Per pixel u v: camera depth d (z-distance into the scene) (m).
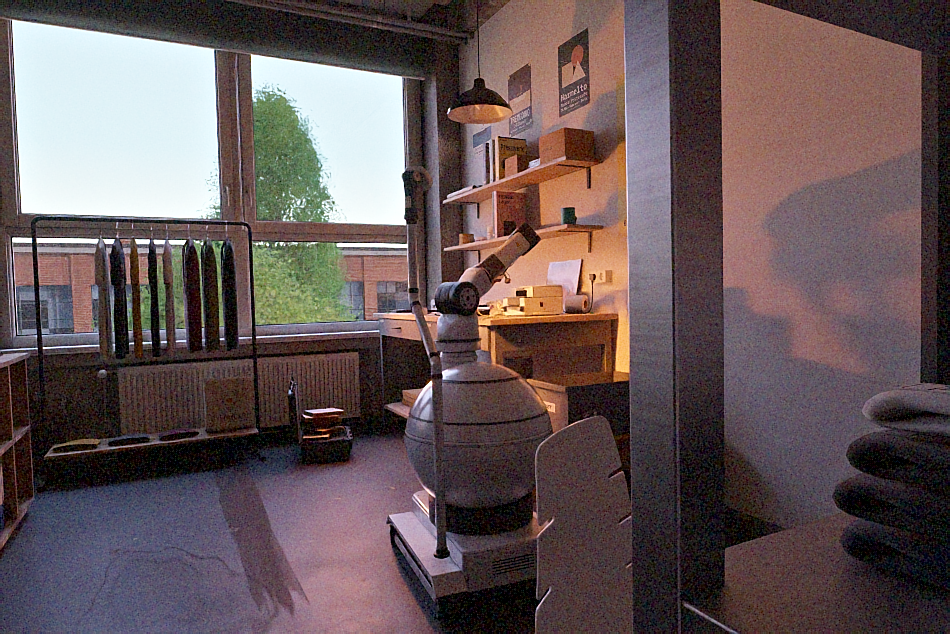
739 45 2.493
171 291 3.581
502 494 1.996
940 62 1.855
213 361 4.225
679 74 0.293
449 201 4.512
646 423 0.317
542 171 3.487
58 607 2.025
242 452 4.060
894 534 0.323
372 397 4.852
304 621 1.906
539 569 0.786
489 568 1.924
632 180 0.319
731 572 0.331
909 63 1.928
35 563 2.376
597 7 3.283
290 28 4.382
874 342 2.064
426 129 4.946
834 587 0.311
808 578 0.322
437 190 4.800
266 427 4.484
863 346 2.097
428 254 5.018
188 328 3.690
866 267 2.077
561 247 3.677
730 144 2.554
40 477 3.572
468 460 1.933
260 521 2.779
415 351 5.011
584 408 2.712
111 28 3.865
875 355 2.062
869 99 2.043
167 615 1.960
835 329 2.184
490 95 3.337
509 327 2.956
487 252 4.523
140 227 4.101
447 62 4.774
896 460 0.328
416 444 2.030
